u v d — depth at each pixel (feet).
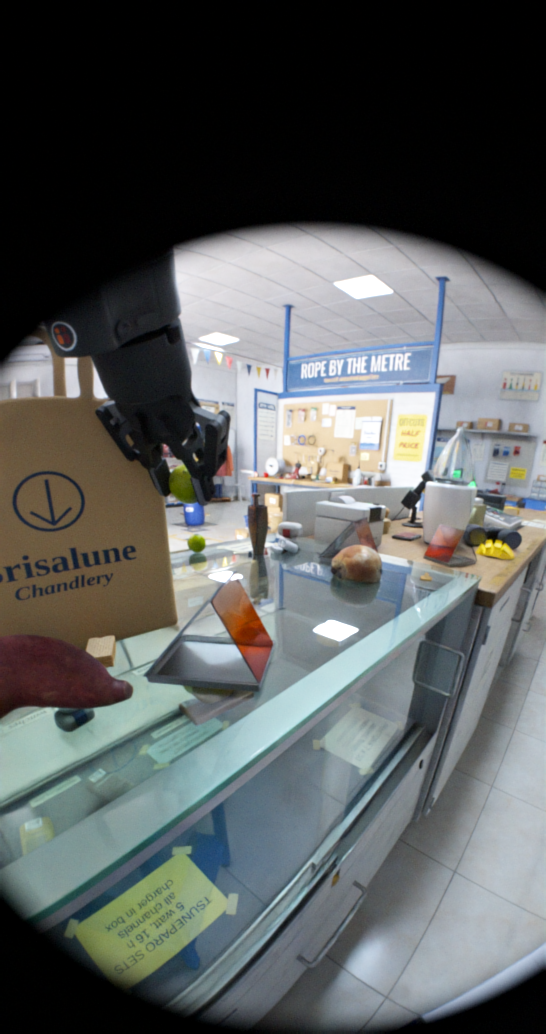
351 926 3.033
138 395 0.831
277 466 17.025
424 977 2.612
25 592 1.107
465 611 2.617
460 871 3.540
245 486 31.985
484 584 2.674
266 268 11.329
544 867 3.532
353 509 3.220
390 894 3.319
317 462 15.865
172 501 26.587
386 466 14.967
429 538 3.803
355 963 2.737
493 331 15.568
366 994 2.495
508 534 3.860
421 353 12.602
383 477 15.214
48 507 1.070
